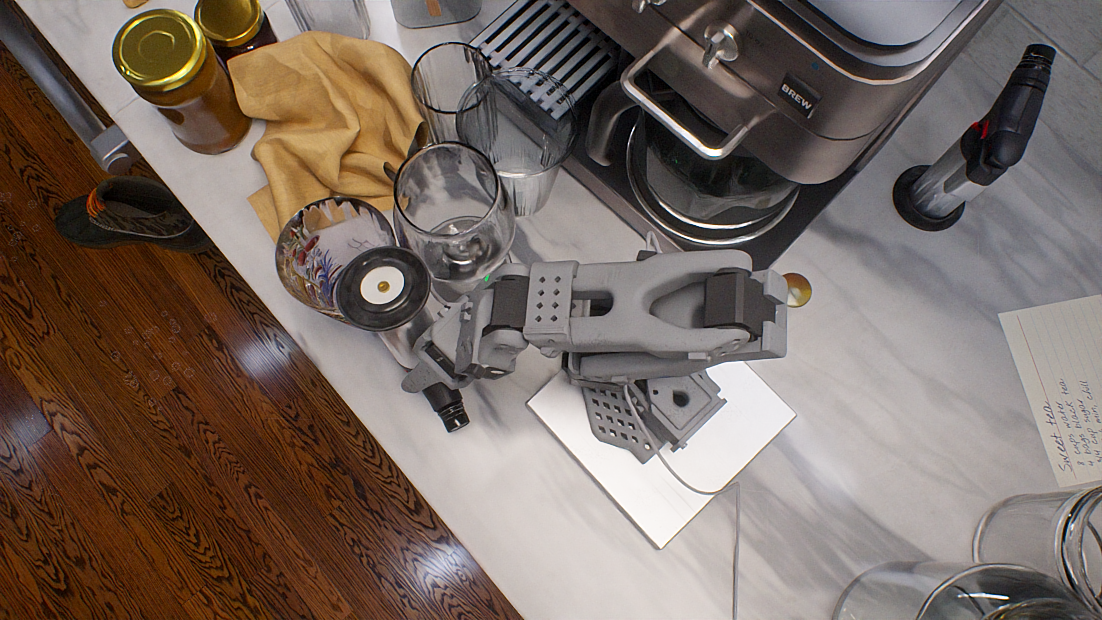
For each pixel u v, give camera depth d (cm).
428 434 68.2
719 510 66.8
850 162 47.9
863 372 70.1
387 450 67.9
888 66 37.5
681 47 46.6
